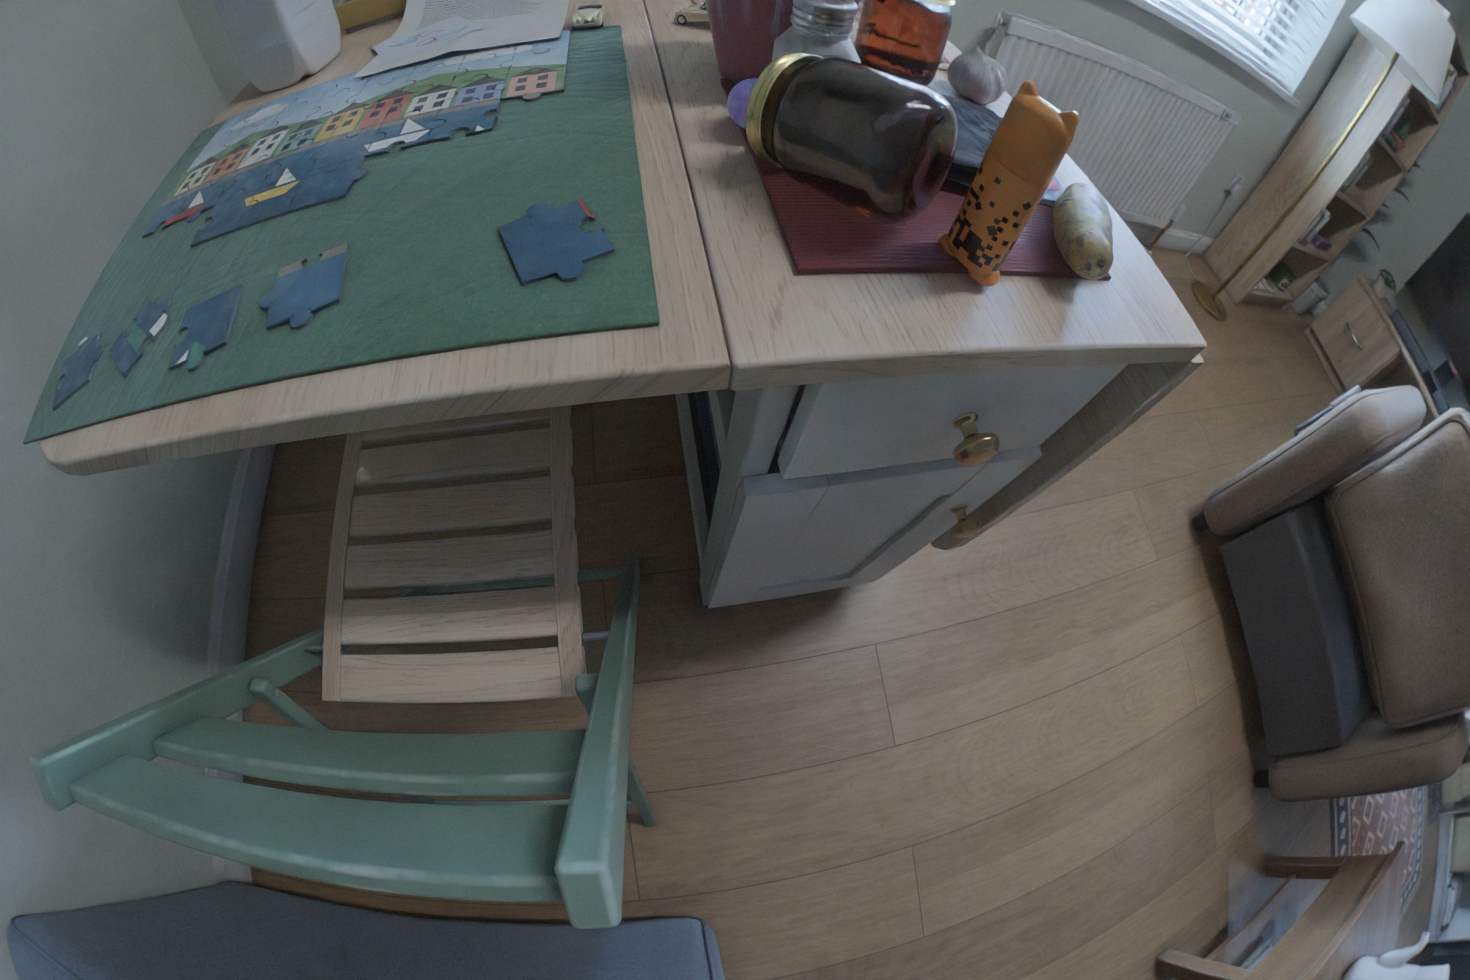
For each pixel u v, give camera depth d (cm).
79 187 42.4
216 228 27.9
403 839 17.9
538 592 48.5
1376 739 36.9
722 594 75.2
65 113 34.7
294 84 40.9
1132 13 77.0
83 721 38.8
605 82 35.3
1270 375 128.5
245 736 25.5
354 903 62.1
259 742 25.1
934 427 34.7
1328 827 54.5
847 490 43.4
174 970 20.9
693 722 82.5
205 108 69.9
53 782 12.2
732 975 61.5
